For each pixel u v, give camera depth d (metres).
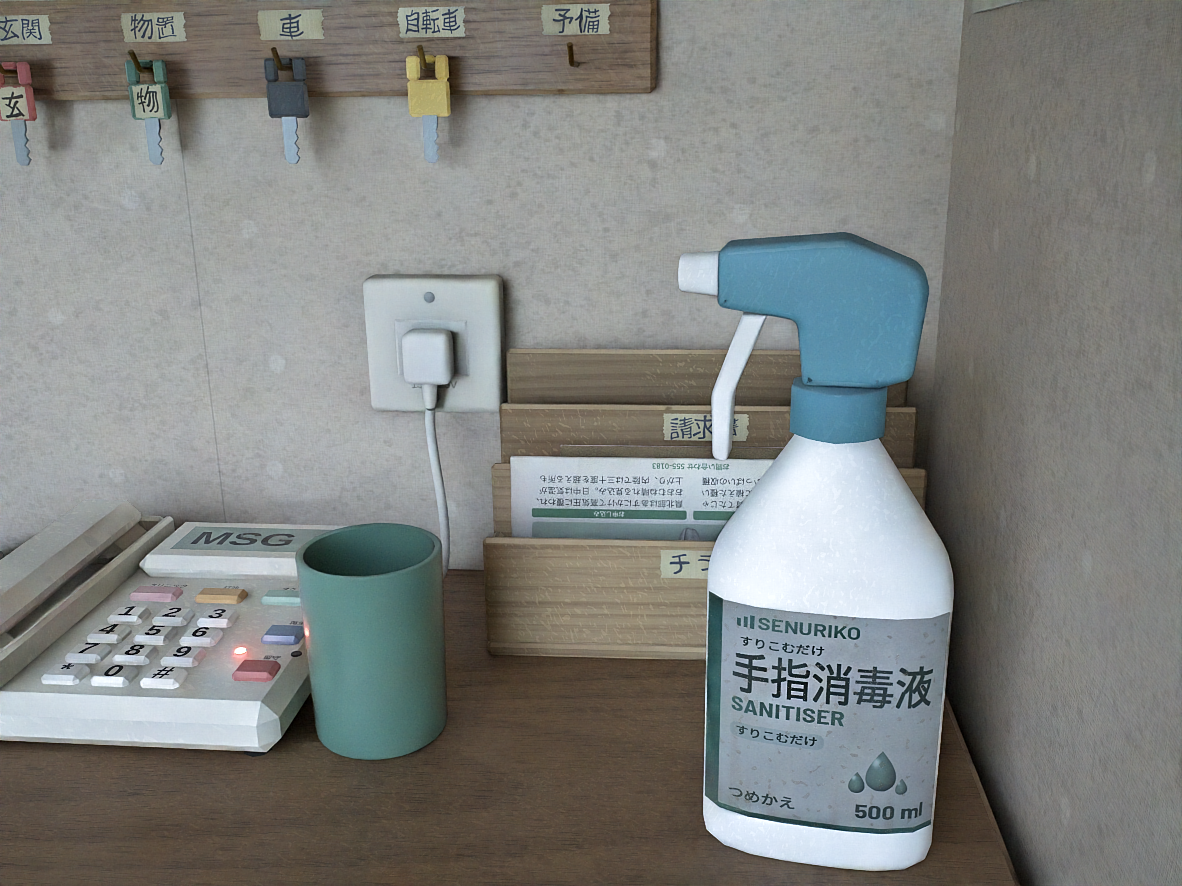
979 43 0.597
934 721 0.440
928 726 0.439
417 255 0.707
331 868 0.466
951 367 0.650
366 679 0.522
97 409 0.759
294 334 0.730
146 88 0.661
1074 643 0.430
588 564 0.615
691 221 0.685
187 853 0.476
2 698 0.545
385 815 0.499
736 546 0.436
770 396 0.688
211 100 0.691
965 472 0.612
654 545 0.609
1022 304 0.508
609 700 0.589
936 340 0.692
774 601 0.431
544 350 0.691
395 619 0.516
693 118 0.667
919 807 0.449
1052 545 0.459
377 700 0.526
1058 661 0.449
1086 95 0.427
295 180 0.700
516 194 0.690
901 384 0.679
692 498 0.632
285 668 0.565
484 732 0.562
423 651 0.531
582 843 0.479
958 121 0.643
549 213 0.691
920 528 0.423
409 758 0.541
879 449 0.425
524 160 0.683
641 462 0.630
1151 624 0.358
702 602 0.616
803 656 0.434
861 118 0.658
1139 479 0.369
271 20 0.660
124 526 0.683
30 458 0.775
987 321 0.570
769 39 0.650
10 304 0.743
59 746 0.555
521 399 0.700
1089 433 0.418
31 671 0.564
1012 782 0.511
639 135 0.673
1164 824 0.345
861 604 0.423
